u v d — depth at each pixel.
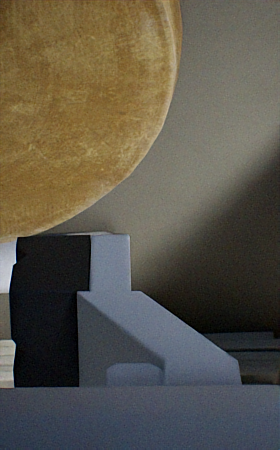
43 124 0.267
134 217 0.339
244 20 0.280
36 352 0.138
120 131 0.271
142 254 0.353
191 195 0.331
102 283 0.135
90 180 0.285
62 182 0.285
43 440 0.094
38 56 0.249
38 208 0.293
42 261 0.140
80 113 0.265
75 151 0.276
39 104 0.262
